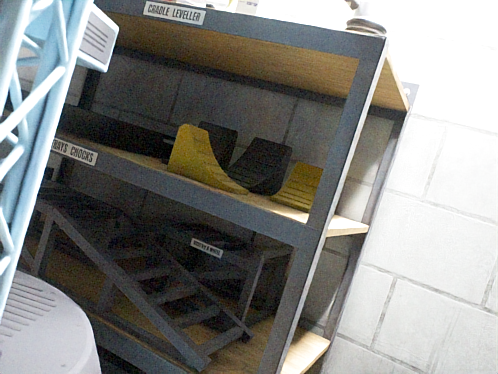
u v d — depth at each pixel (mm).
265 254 1192
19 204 553
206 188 931
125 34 1459
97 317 1022
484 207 1217
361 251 1301
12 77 479
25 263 1205
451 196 1252
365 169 1351
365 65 812
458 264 1233
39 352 624
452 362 1221
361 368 1315
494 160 1216
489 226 1209
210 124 1374
